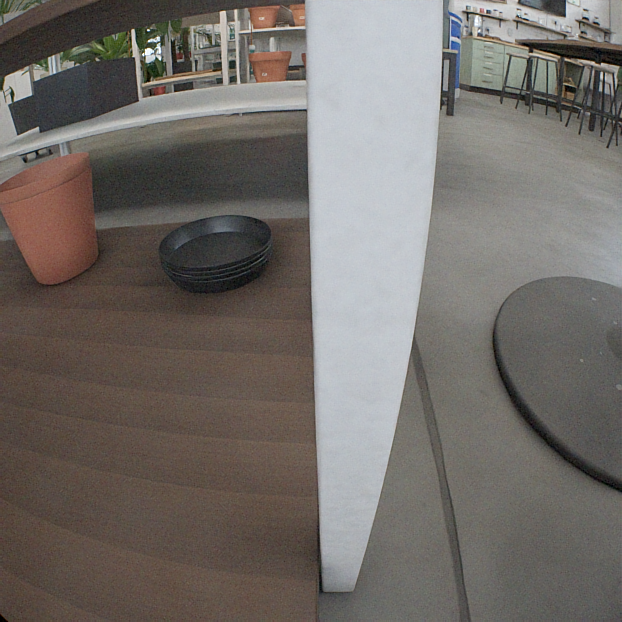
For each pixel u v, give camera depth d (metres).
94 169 1.368
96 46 2.306
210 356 0.348
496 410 0.398
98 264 0.498
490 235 0.763
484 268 0.651
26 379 0.310
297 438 0.276
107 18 0.299
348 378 0.103
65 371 0.324
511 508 0.298
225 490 0.239
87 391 0.305
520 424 0.379
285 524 0.219
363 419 0.113
